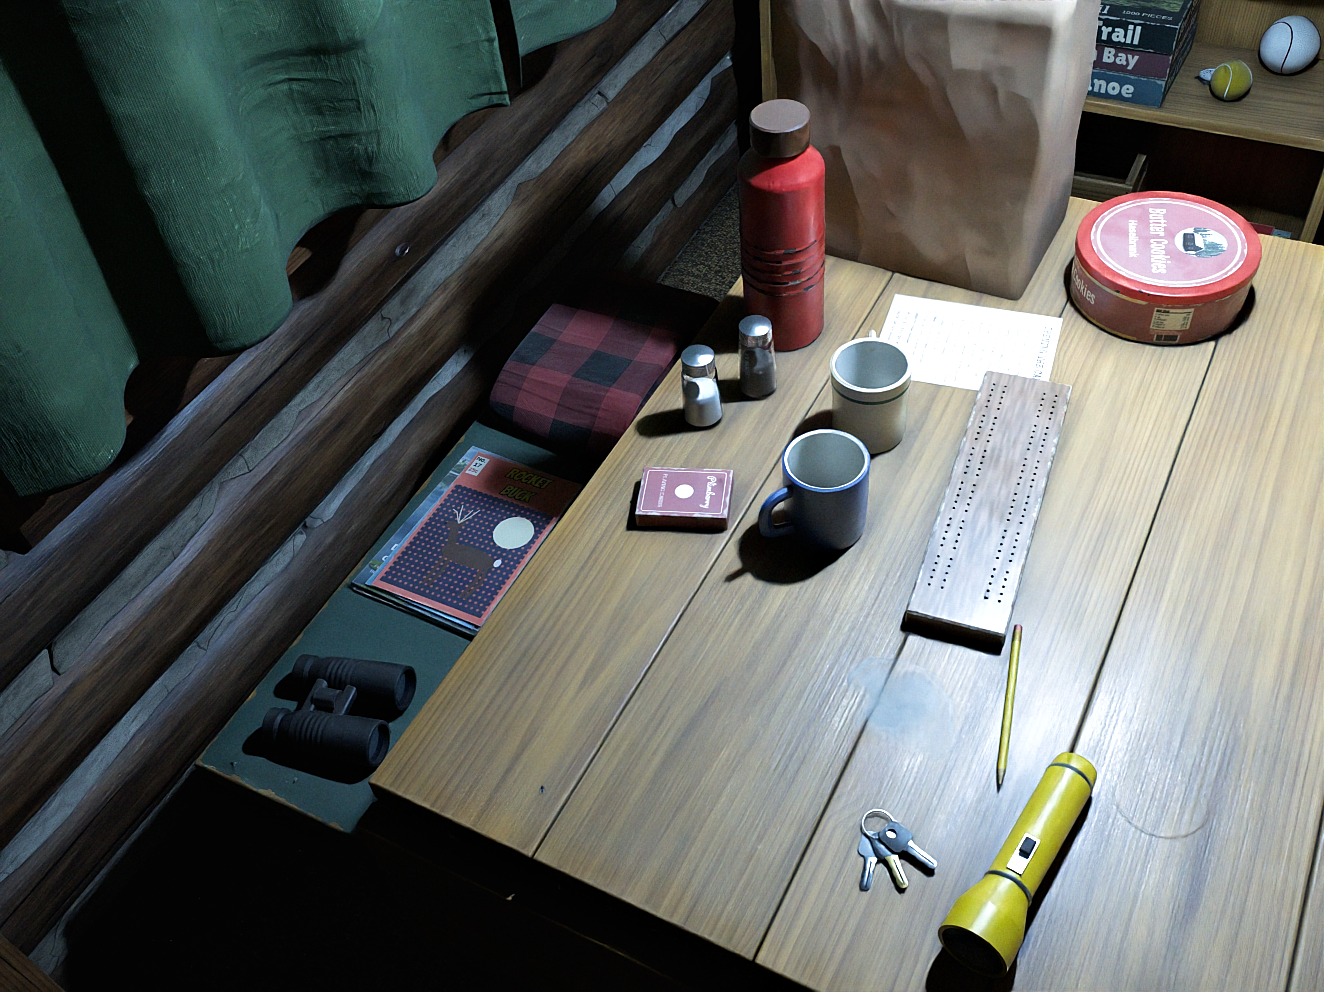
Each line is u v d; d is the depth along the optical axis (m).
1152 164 2.567
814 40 1.347
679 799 1.065
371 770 1.473
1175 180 2.568
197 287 1.314
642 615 1.199
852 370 1.317
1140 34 2.150
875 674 1.131
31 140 1.185
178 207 1.253
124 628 1.607
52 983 1.605
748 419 1.364
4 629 1.430
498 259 2.109
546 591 1.229
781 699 1.123
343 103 1.438
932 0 1.252
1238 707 1.077
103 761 1.663
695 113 2.646
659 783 1.077
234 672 1.809
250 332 1.376
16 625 1.443
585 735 1.116
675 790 1.071
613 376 1.793
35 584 1.452
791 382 1.397
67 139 1.204
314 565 1.910
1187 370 1.354
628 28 2.266
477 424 1.852
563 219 2.254
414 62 1.566
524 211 2.151
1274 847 0.992
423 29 1.565
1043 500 1.250
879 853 1.012
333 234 1.664
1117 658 1.120
